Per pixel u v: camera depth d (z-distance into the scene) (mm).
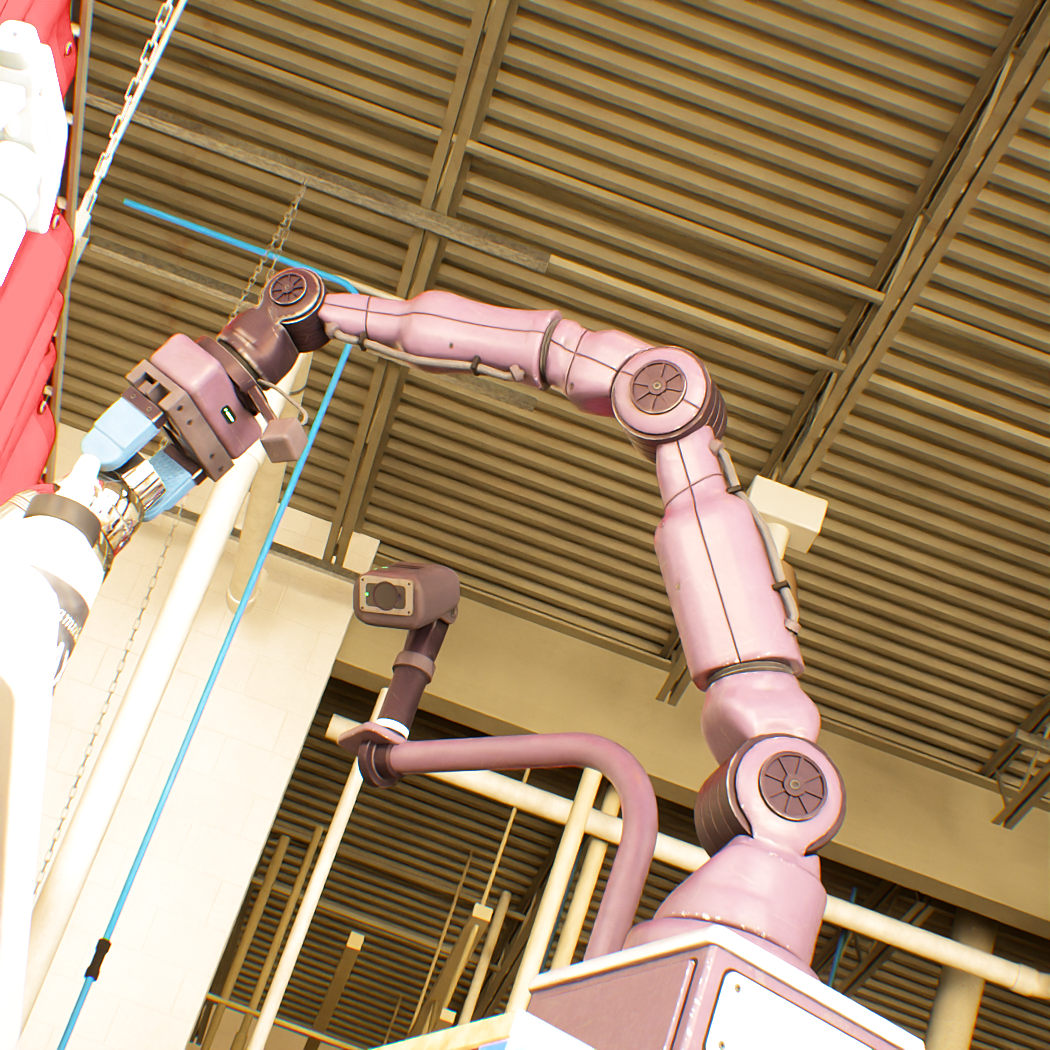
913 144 8984
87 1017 11137
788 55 8844
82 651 11843
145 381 2023
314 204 10297
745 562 1870
